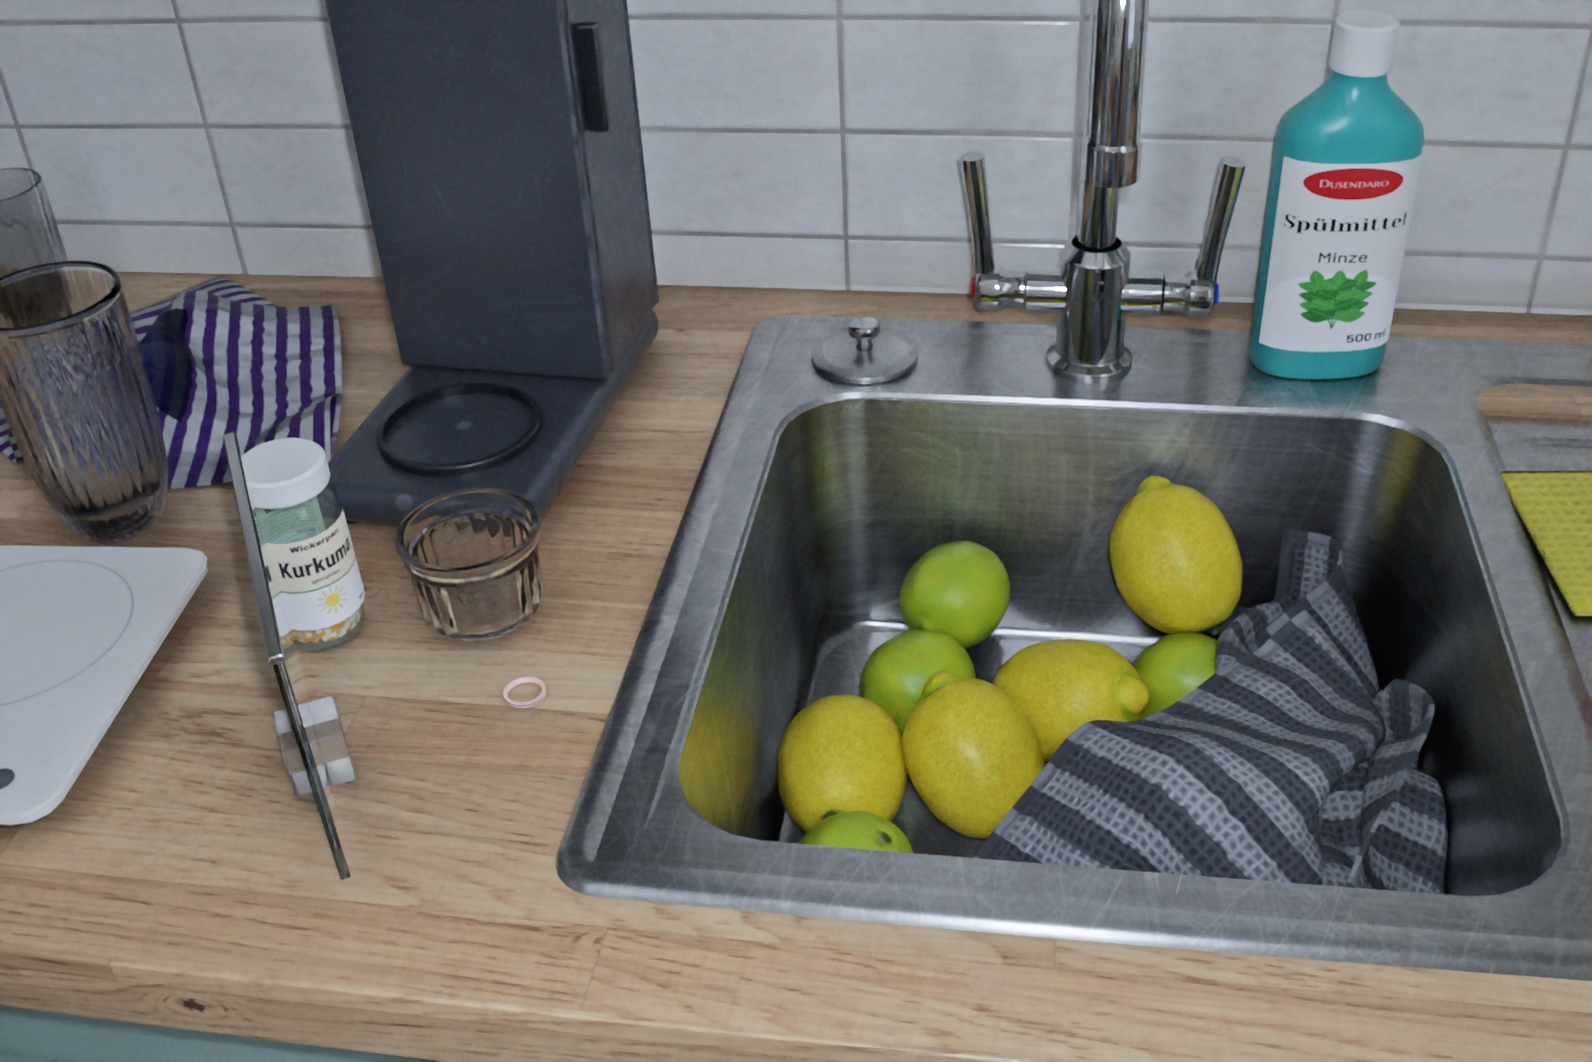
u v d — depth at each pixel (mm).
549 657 781
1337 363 950
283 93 1069
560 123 850
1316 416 931
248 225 1134
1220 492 967
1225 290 1046
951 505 1002
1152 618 937
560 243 893
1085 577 1014
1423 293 1024
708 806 770
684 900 647
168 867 676
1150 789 754
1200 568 912
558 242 893
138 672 758
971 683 883
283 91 1068
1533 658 741
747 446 927
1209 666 908
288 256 1144
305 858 678
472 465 864
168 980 634
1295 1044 577
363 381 1019
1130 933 620
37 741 717
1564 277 1002
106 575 822
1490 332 1002
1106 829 758
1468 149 965
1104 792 769
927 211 1047
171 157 1111
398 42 844
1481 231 994
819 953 623
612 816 687
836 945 626
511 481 858
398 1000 616
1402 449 921
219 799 710
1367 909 624
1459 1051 570
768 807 906
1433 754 851
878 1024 594
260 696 767
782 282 1094
